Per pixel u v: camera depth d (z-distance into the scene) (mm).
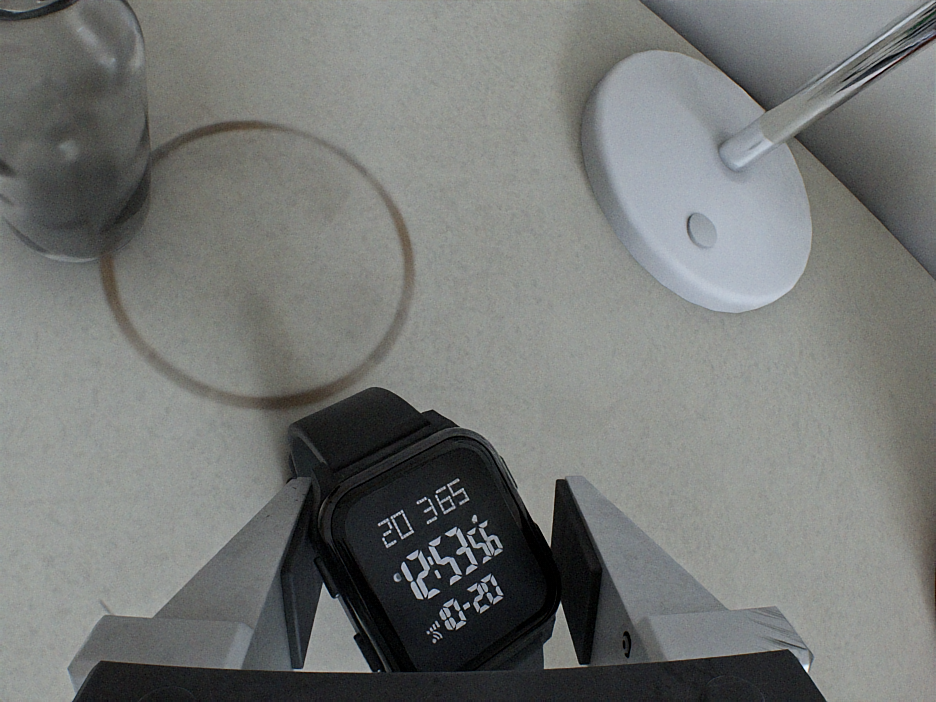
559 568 127
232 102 188
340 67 207
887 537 254
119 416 153
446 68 225
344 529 110
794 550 229
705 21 294
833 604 231
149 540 148
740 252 238
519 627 116
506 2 248
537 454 197
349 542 111
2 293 149
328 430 126
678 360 230
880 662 234
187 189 176
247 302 174
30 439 143
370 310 188
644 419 217
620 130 232
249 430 165
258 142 188
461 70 227
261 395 169
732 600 212
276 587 97
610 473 205
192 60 187
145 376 158
